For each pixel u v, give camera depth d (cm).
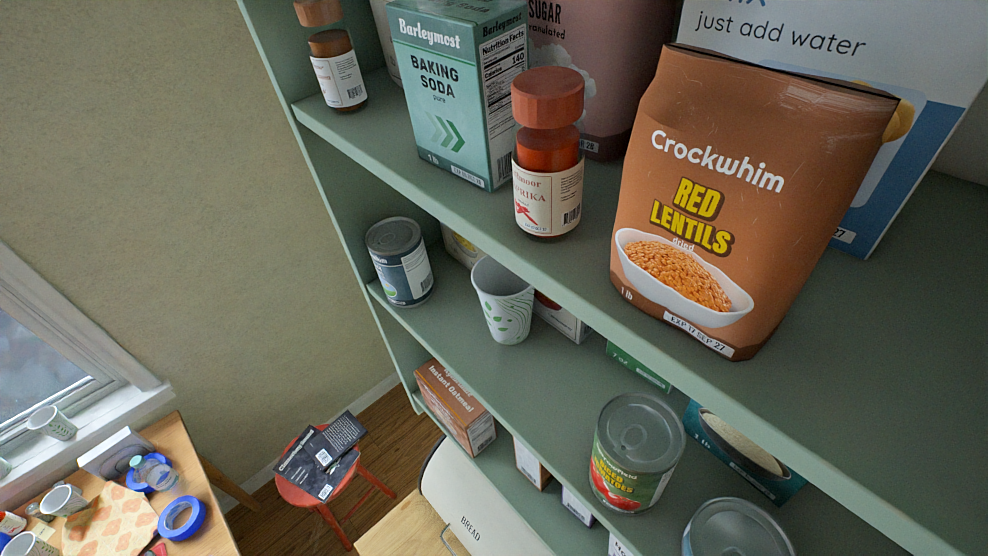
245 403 189.5
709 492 46.1
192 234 142.6
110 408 153.5
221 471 199.3
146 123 121.0
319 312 191.7
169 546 133.2
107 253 129.8
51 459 143.5
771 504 44.8
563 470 48.9
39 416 142.9
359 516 205.8
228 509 211.9
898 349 23.1
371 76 53.6
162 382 159.0
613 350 56.7
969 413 20.6
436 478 111.9
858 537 42.3
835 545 42.0
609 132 34.9
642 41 31.2
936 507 18.1
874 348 23.2
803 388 22.1
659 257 22.8
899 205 24.4
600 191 34.3
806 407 21.4
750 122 17.6
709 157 18.3
